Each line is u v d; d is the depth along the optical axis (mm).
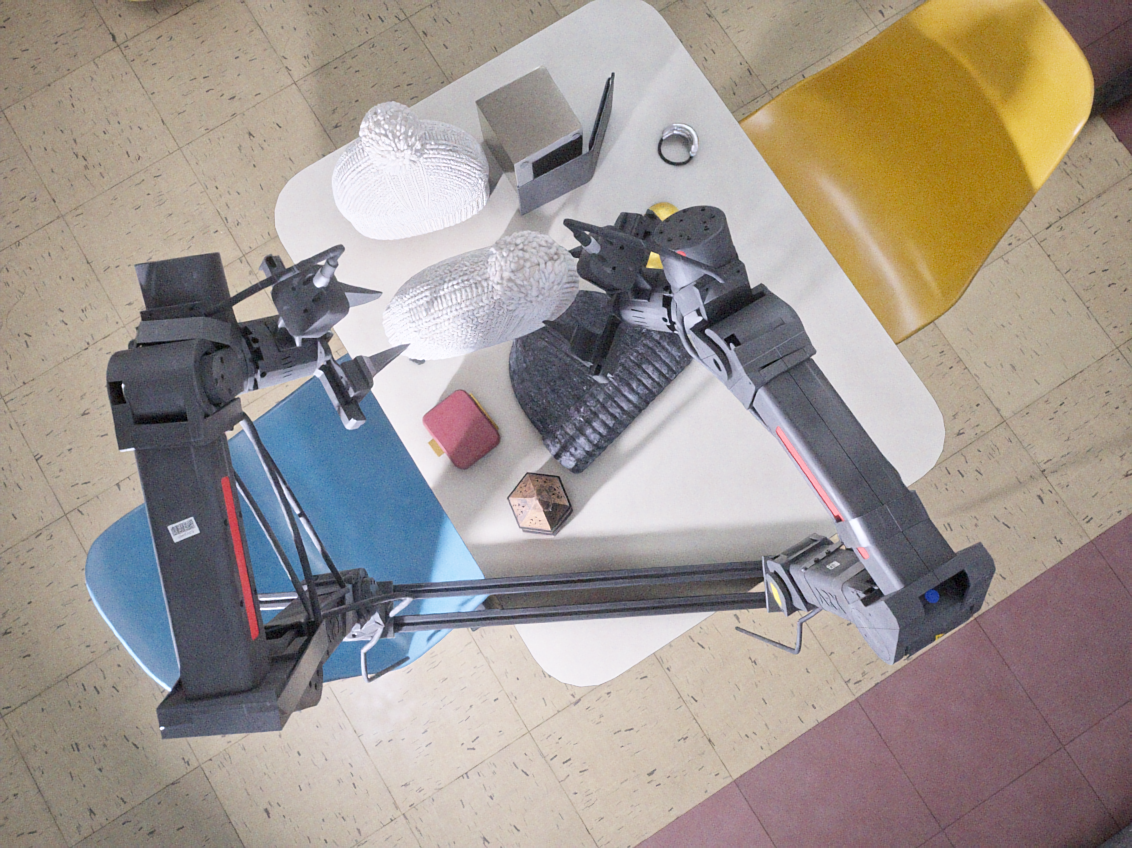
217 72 2006
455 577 1379
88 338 1912
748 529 1102
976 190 1327
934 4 1221
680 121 1187
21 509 1855
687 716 1779
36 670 1804
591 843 1744
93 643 1812
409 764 1770
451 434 1097
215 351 631
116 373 587
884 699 1781
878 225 1474
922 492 1845
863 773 1760
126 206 1958
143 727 1785
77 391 1894
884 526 637
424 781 1764
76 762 1776
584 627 1085
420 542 1401
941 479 1849
